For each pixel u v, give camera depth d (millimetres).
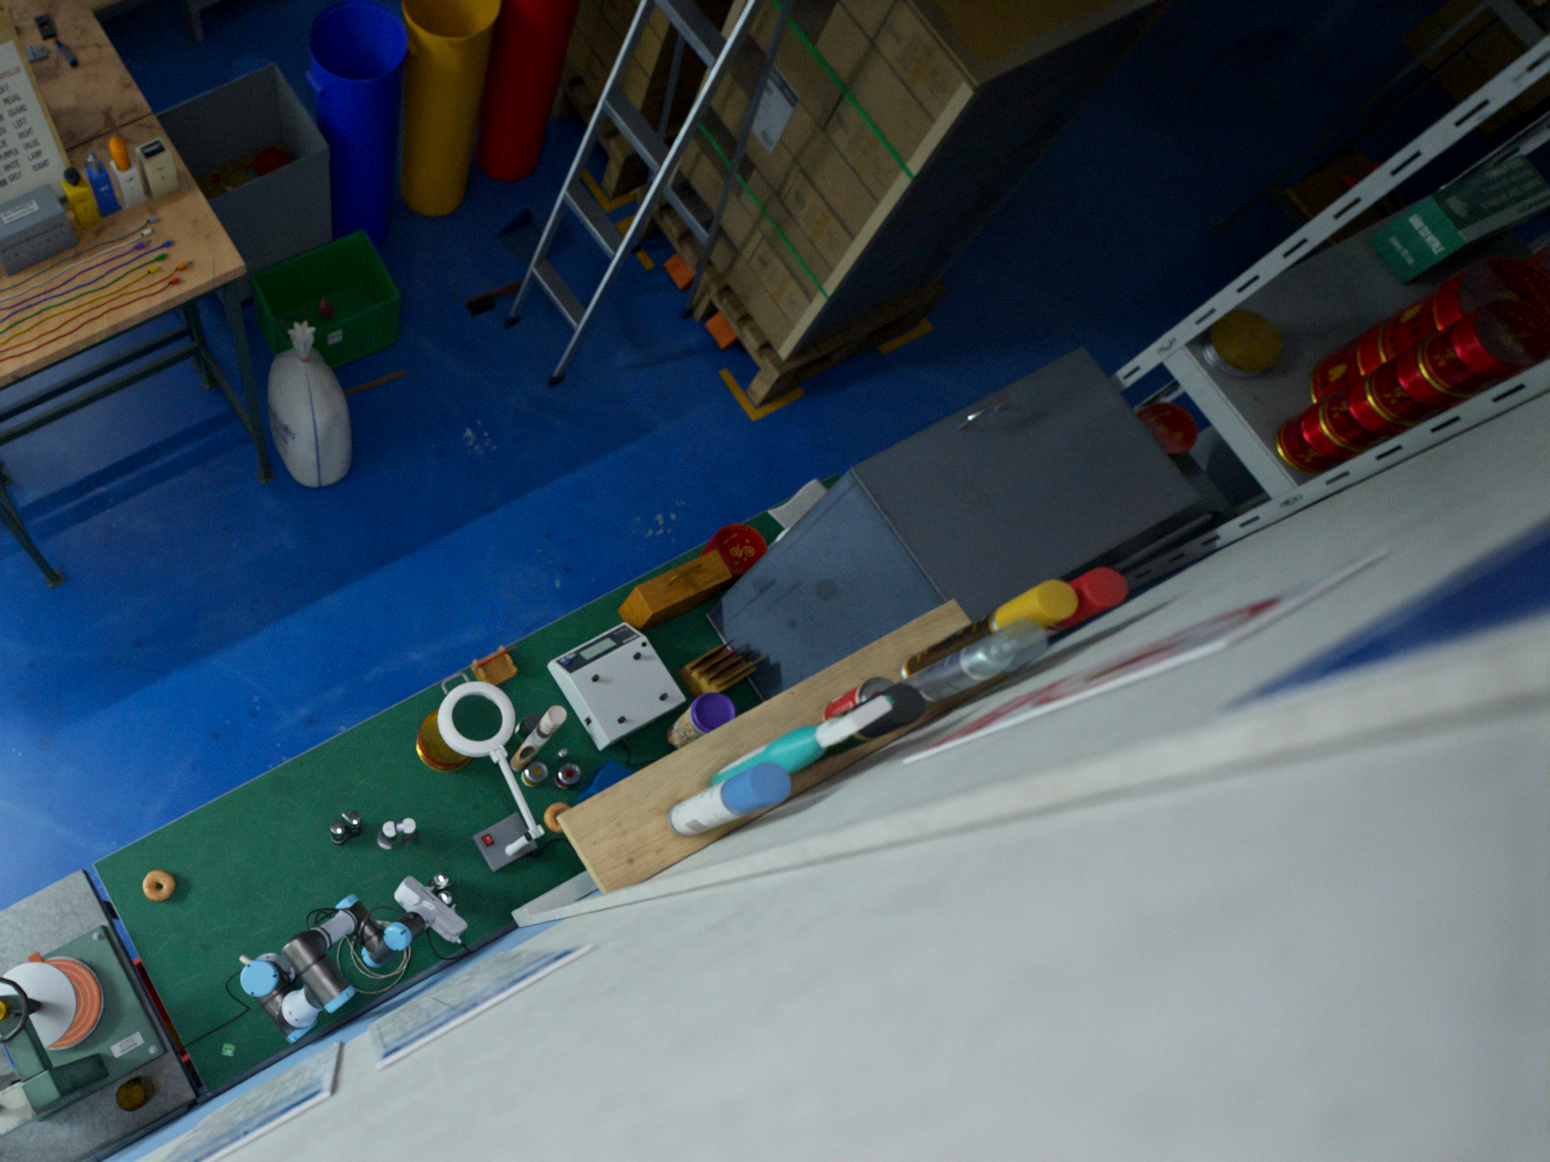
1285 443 1042
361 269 2644
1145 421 1498
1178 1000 150
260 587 2517
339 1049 943
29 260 1762
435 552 2542
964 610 1080
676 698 1482
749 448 2611
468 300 2656
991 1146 138
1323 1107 109
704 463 2601
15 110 1640
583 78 2662
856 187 2047
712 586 1490
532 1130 280
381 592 2518
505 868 1503
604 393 2640
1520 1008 107
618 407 2632
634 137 2017
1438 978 120
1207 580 846
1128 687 490
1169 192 2787
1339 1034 120
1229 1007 140
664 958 448
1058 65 1799
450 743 1259
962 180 2051
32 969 1313
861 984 246
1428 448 952
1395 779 189
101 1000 1413
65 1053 1412
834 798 748
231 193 2229
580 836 962
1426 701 201
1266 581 610
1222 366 1063
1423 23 2840
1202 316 1083
